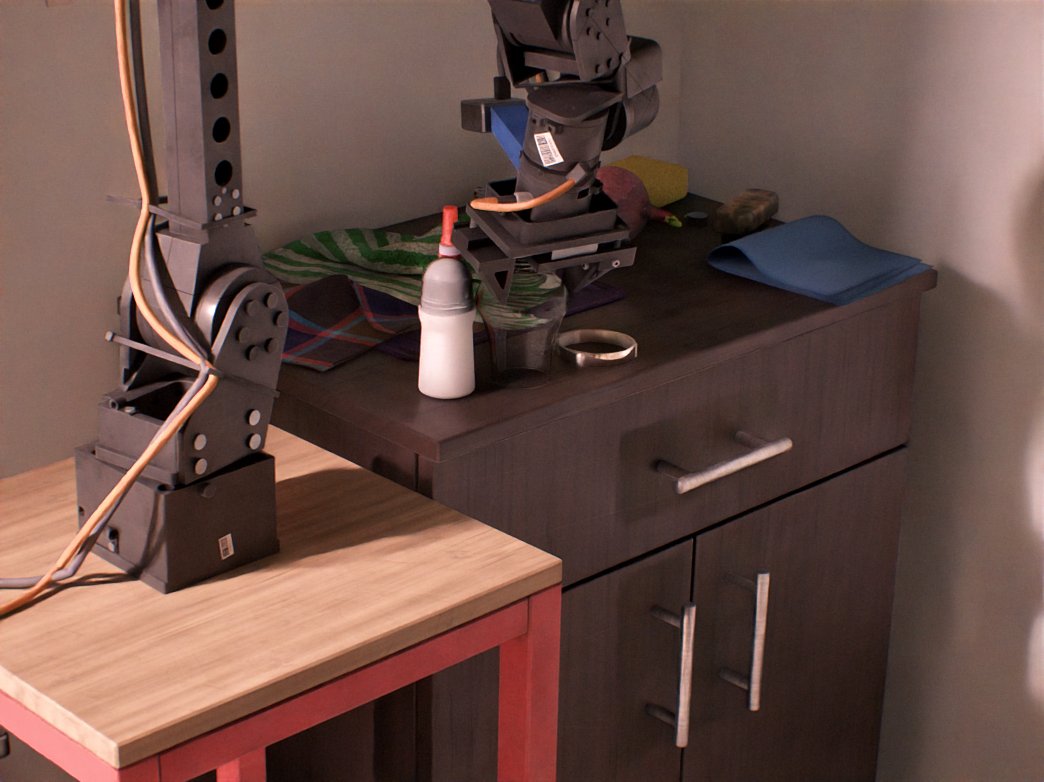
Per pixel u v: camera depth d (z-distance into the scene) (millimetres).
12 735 2034
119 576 1393
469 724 1814
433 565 1418
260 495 1405
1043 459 2181
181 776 1251
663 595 1942
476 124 1761
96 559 1414
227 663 1295
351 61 2086
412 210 2194
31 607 1352
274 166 2059
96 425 2003
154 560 1375
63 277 1932
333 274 1992
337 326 1886
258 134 2036
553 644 1448
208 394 1338
